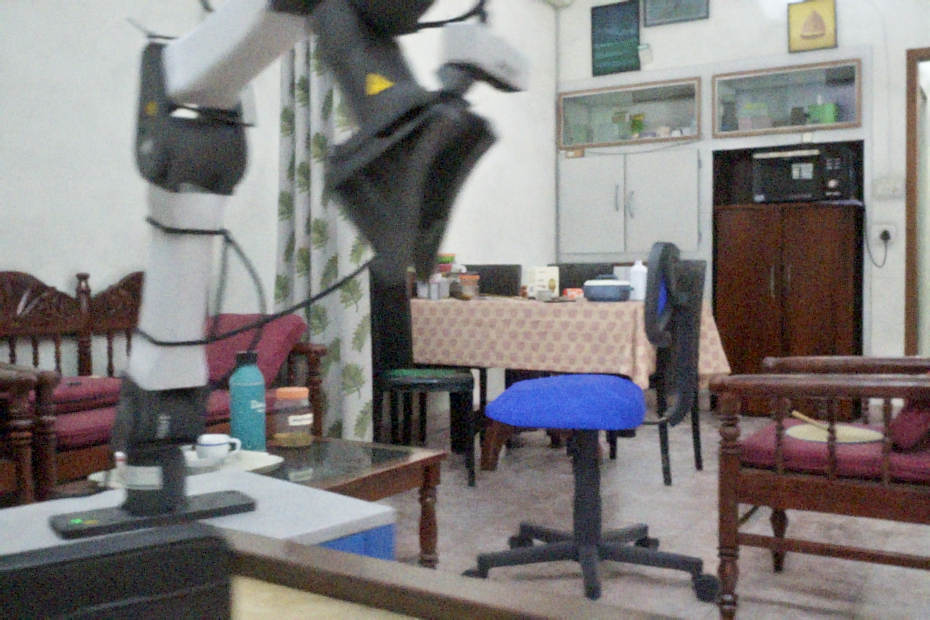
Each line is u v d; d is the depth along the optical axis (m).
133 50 3.375
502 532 3.087
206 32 0.789
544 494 3.620
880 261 5.271
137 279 3.338
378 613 0.611
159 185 0.842
